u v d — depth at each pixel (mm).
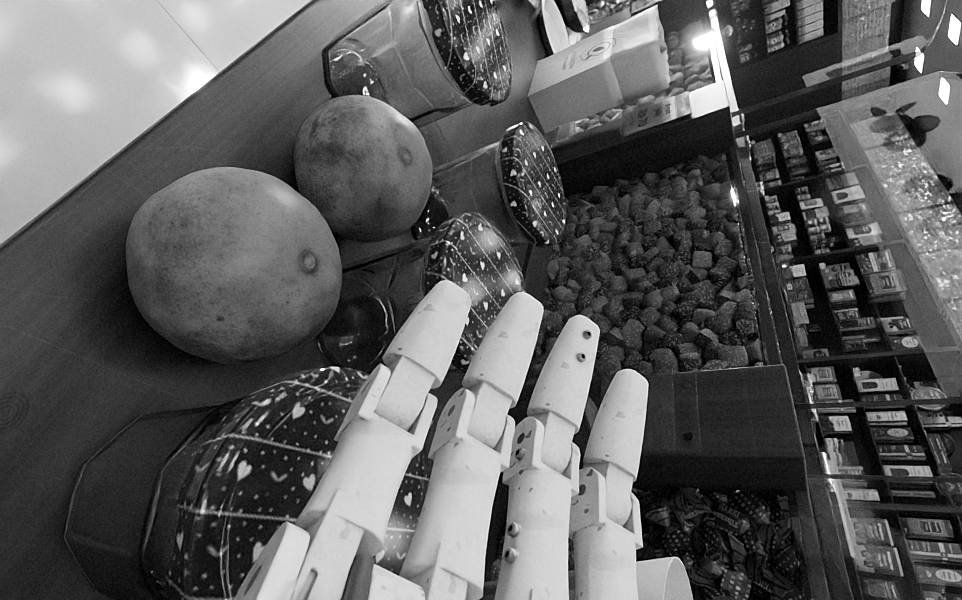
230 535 104
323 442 130
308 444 125
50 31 750
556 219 324
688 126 536
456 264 204
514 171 279
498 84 274
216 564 100
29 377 152
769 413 286
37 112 719
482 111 476
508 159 282
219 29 1012
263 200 167
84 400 163
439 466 92
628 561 101
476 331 209
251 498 110
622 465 116
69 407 160
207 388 200
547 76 601
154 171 195
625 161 588
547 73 608
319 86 284
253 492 110
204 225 155
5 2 706
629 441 120
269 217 165
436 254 201
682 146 556
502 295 237
